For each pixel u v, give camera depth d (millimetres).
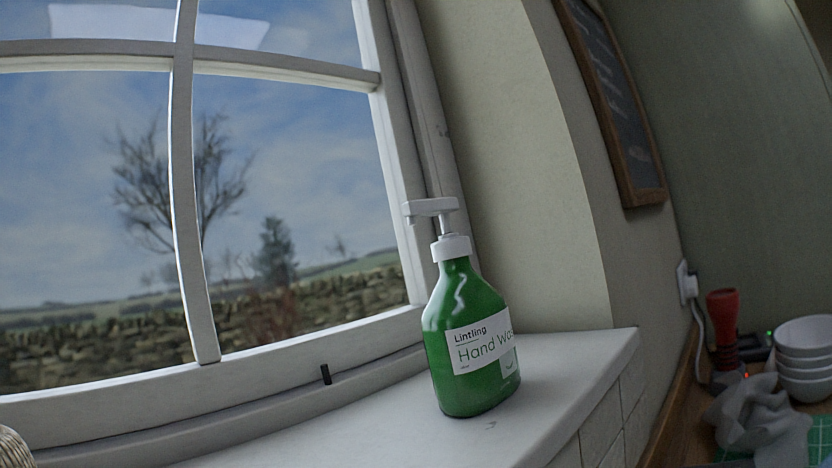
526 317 441
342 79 432
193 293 265
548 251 413
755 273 651
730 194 693
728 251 704
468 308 249
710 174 727
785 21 509
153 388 219
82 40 218
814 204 529
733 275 695
